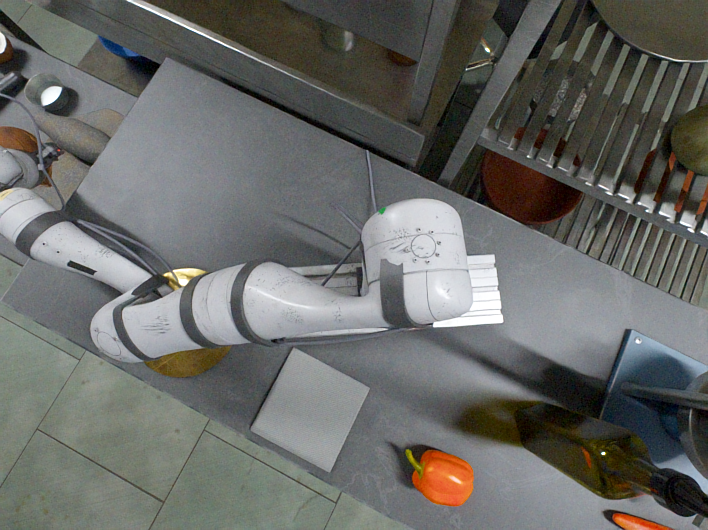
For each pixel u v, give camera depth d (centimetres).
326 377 63.8
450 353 65.4
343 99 62.0
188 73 75.1
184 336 43.5
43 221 50.5
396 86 71.4
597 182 52.3
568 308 66.9
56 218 51.7
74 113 106.4
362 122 65.4
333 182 71.0
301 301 35.8
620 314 66.7
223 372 64.7
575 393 64.2
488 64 156.5
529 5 34.1
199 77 75.0
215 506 135.7
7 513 135.1
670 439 61.8
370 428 63.1
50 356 145.1
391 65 72.2
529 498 61.2
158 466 138.1
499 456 62.4
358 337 39.3
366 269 34.4
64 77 108.5
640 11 56.8
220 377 64.5
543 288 67.5
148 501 136.0
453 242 31.0
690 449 51.9
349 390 63.5
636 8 56.9
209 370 64.7
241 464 138.2
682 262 91.0
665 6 57.0
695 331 66.2
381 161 71.8
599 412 63.0
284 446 61.8
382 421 63.3
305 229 69.4
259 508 135.6
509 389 64.3
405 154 68.5
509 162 94.3
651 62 55.5
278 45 72.9
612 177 52.2
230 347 64.8
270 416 62.7
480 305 62.9
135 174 71.2
